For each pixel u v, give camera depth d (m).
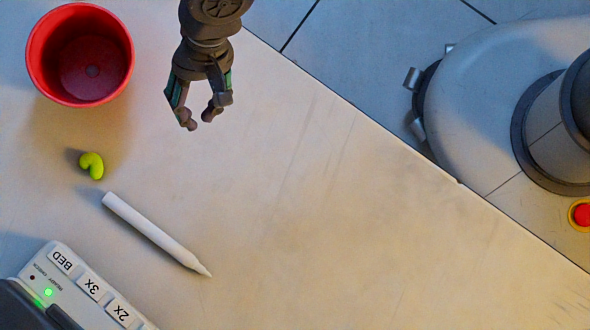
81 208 1.670
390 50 2.593
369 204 1.669
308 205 1.670
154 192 1.672
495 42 2.331
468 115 2.320
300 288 1.662
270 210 1.669
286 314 1.660
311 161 1.674
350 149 1.675
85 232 1.668
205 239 1.667
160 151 1.675
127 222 1.669
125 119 1.678
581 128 1.960
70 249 1.648
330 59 2.592
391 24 2.597
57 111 1.680
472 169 2.315
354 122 1.677
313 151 1.675
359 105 2.586
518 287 1.661
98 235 1.668
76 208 1.670
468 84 2.324
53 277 1.620
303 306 1.660
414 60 2.592
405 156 1.674
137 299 1.662
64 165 1.675
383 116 2.584
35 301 1.563
